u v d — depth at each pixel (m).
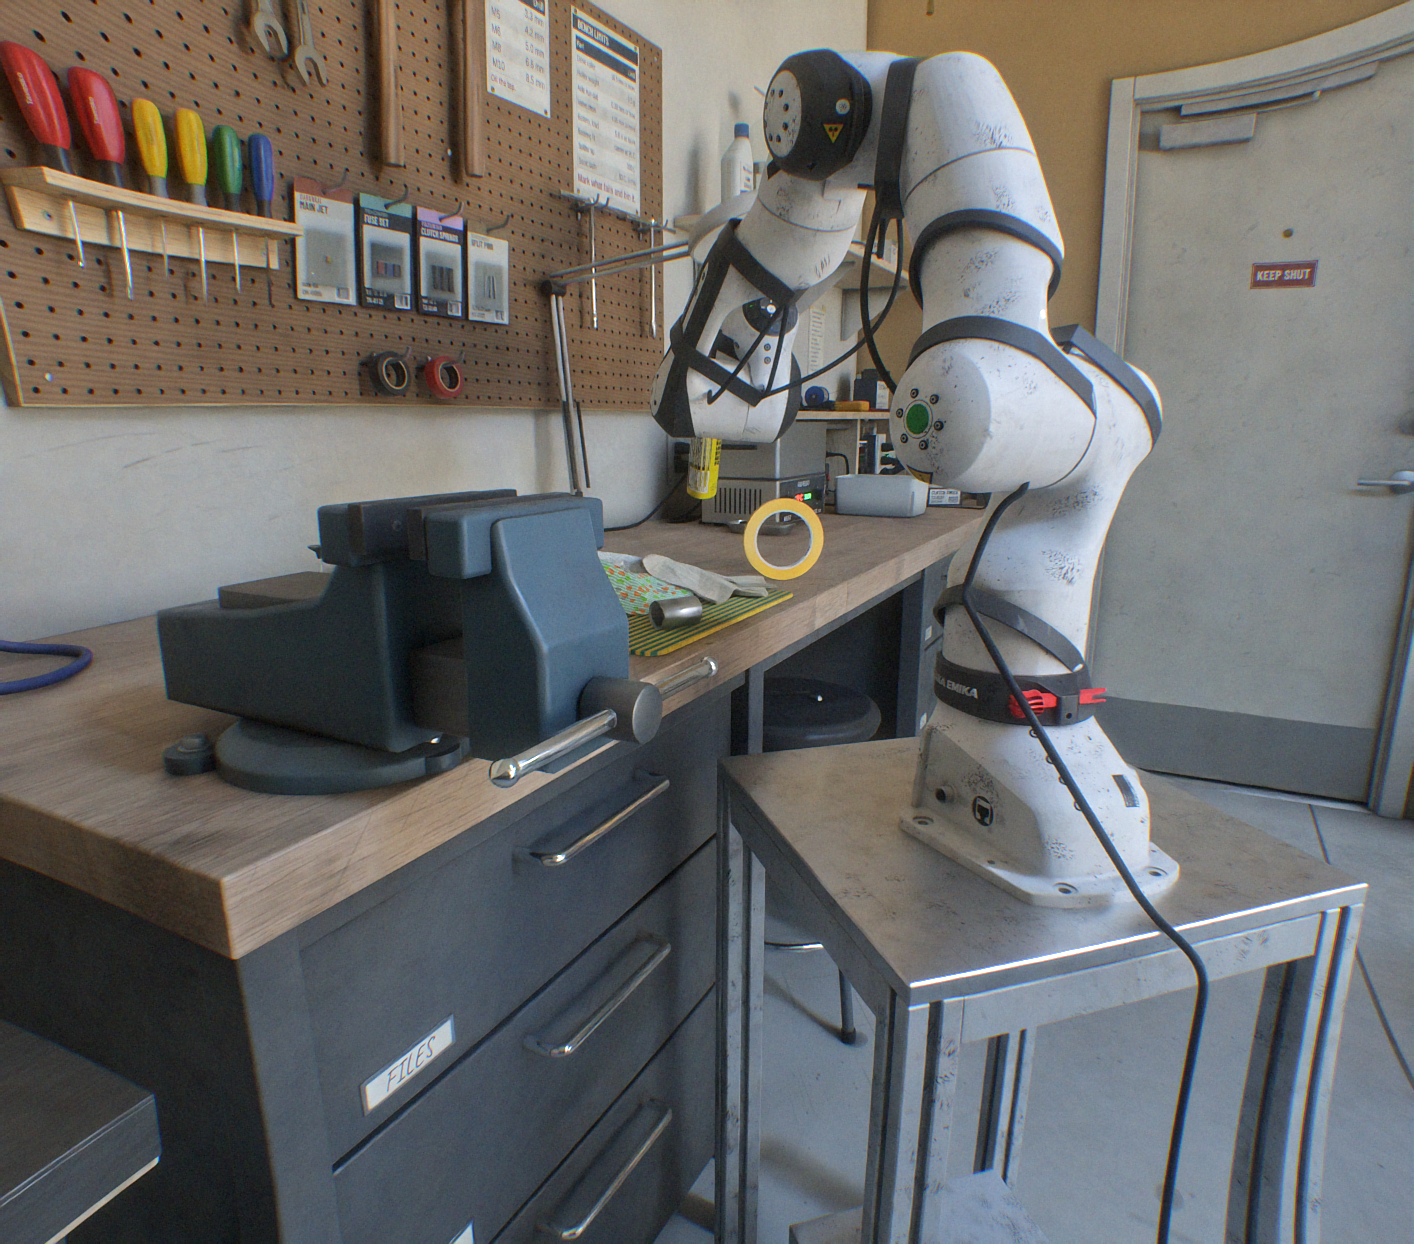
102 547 0.944
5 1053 0.455
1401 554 2.475
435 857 0.611
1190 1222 1.265
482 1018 0.701
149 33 0.913
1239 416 2.592
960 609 0.718
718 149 2.031
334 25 1.090
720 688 0.983
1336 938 0.668
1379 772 2.577
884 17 2.750
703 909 1.044
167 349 0.958
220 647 0.574
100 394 0.901
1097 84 2.531
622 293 1.716
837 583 1.205
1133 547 2.797
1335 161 2.370
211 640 0.577
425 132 1.242
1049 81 2.585
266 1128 0.499
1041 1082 1.546
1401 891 2.159
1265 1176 0.717
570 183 1.541
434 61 1.238
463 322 1.354
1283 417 2.540
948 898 0.645
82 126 0.840
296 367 1.108
